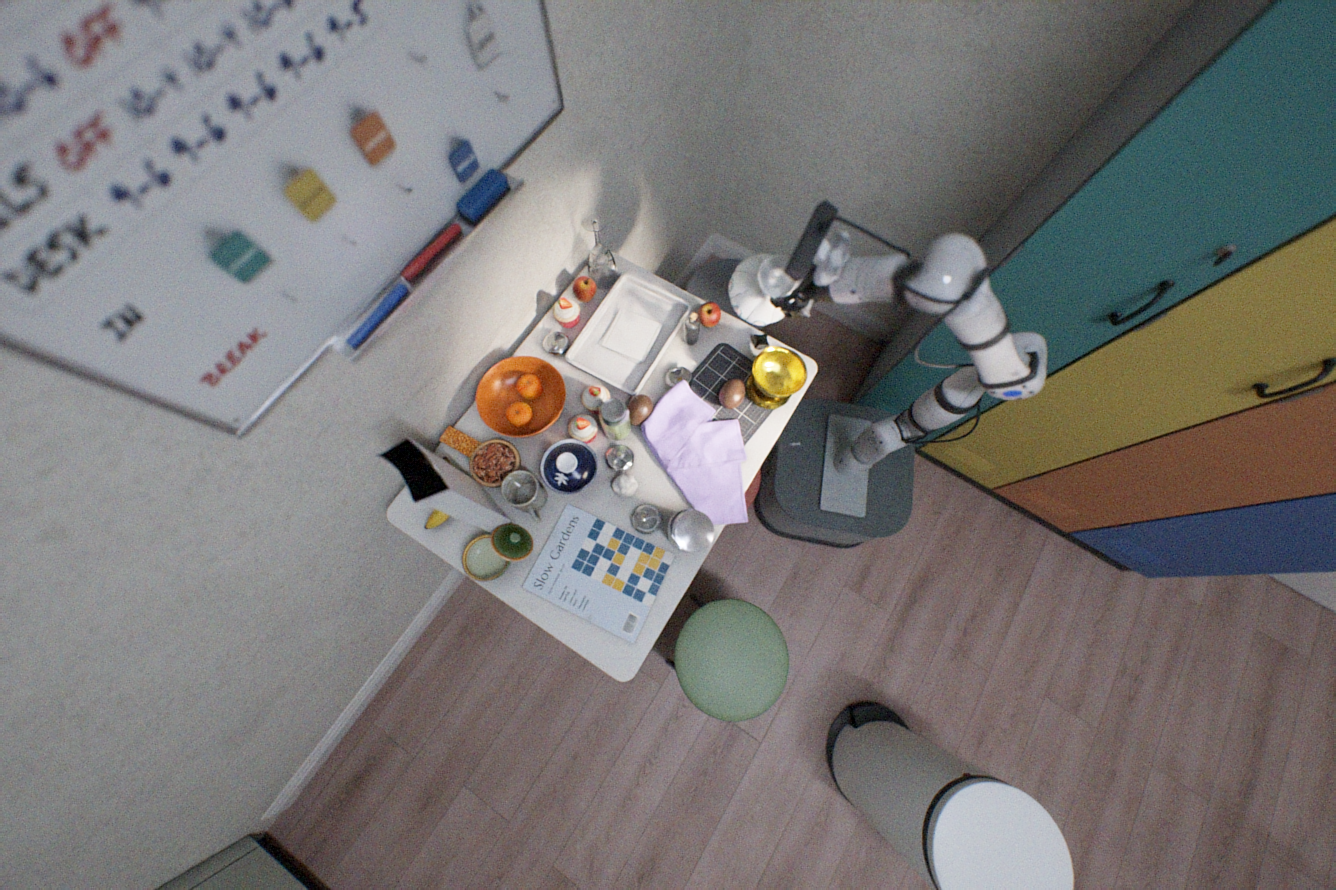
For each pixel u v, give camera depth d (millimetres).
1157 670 1628
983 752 1551
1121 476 1299
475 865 1451
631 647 943
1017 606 1685
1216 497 1180
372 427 898
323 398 765
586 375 1115
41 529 534
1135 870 1462
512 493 1001
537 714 1572
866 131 1337
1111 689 1610
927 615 1674
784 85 1359
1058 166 1032
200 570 744
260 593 885
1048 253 928
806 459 1523
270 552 850
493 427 1024
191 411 588
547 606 965
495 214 783
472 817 1487
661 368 1122
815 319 2018
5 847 717
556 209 1014
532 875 1444
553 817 1488
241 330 590
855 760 1381
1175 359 959
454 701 1581
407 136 635
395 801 1497
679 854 1463
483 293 960
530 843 1468
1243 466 1070
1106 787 1525
